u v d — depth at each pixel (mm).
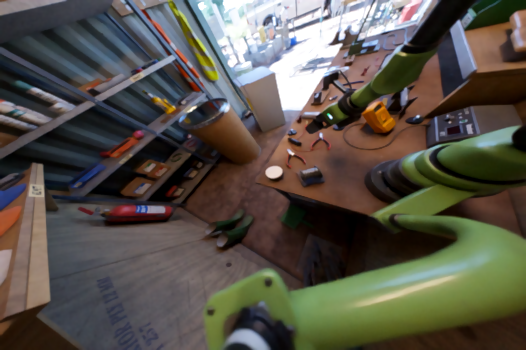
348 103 241
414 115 441
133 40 1008
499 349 211
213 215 1409
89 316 336
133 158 1288
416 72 163
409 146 384
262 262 926
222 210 1411
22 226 251
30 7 554
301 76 2797
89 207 861
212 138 1134
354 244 840
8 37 648
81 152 1022
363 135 458
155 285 480
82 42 856
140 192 1194
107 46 955
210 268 676
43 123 689
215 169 1857
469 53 317
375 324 54
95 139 1041
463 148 170
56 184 947
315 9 4946
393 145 402
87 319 329
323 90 687
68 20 761
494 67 281
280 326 61
